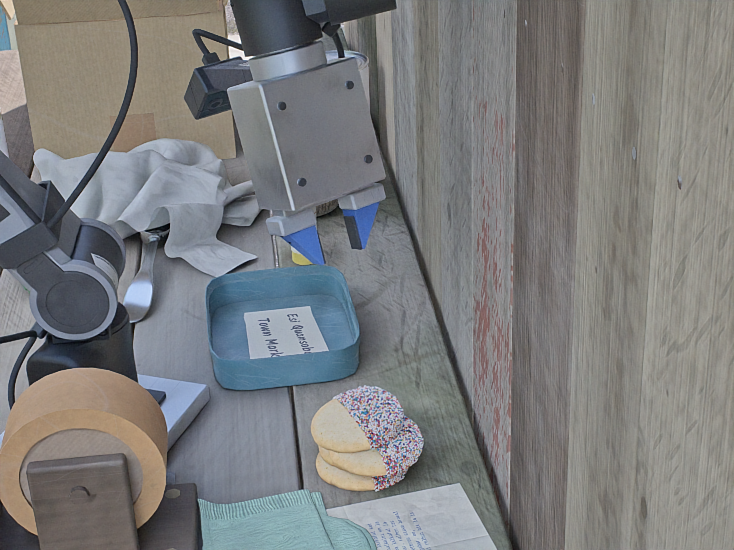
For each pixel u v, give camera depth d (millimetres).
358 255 1309
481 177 943
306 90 885
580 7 629
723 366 472
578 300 681
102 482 839
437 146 1151
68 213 982
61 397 844
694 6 470
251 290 1223
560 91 683
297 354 1078
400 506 944
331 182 901
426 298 1224
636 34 543
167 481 978
